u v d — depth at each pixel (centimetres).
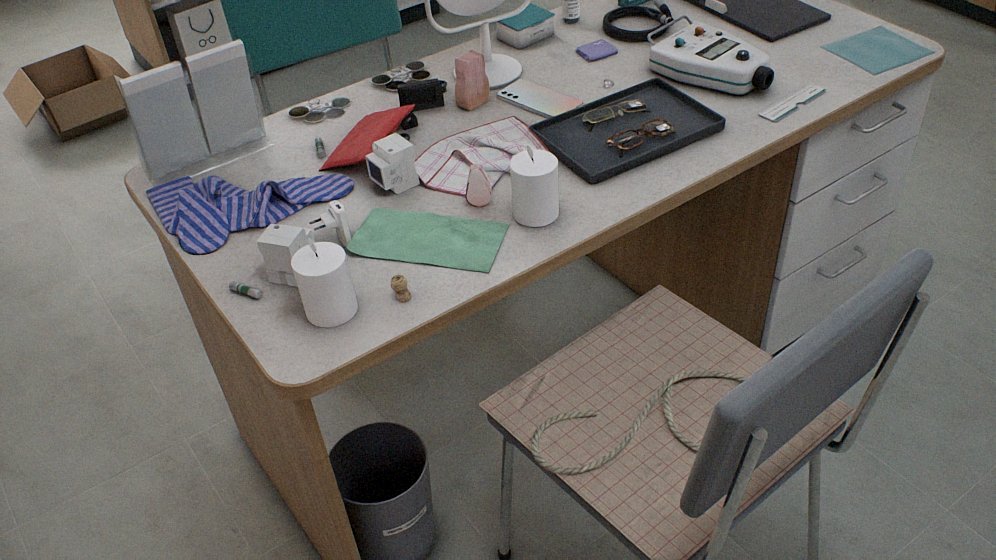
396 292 129.7
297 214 148.0
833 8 194.0
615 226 141.4
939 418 201.4
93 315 243.6
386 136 156.9
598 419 146.4
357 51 351.9
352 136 160.1
